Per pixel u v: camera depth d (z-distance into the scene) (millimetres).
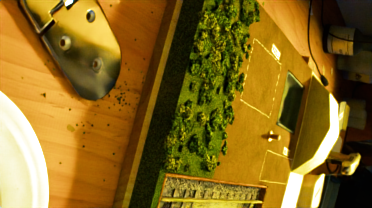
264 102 560
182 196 435
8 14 256
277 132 626
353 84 1356
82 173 342
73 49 305
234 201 533
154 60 393
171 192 415
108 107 358
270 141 606
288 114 707
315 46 868
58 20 286
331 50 917
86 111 336
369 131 1438
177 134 389
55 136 311
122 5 350
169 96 387
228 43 436
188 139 407
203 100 412
